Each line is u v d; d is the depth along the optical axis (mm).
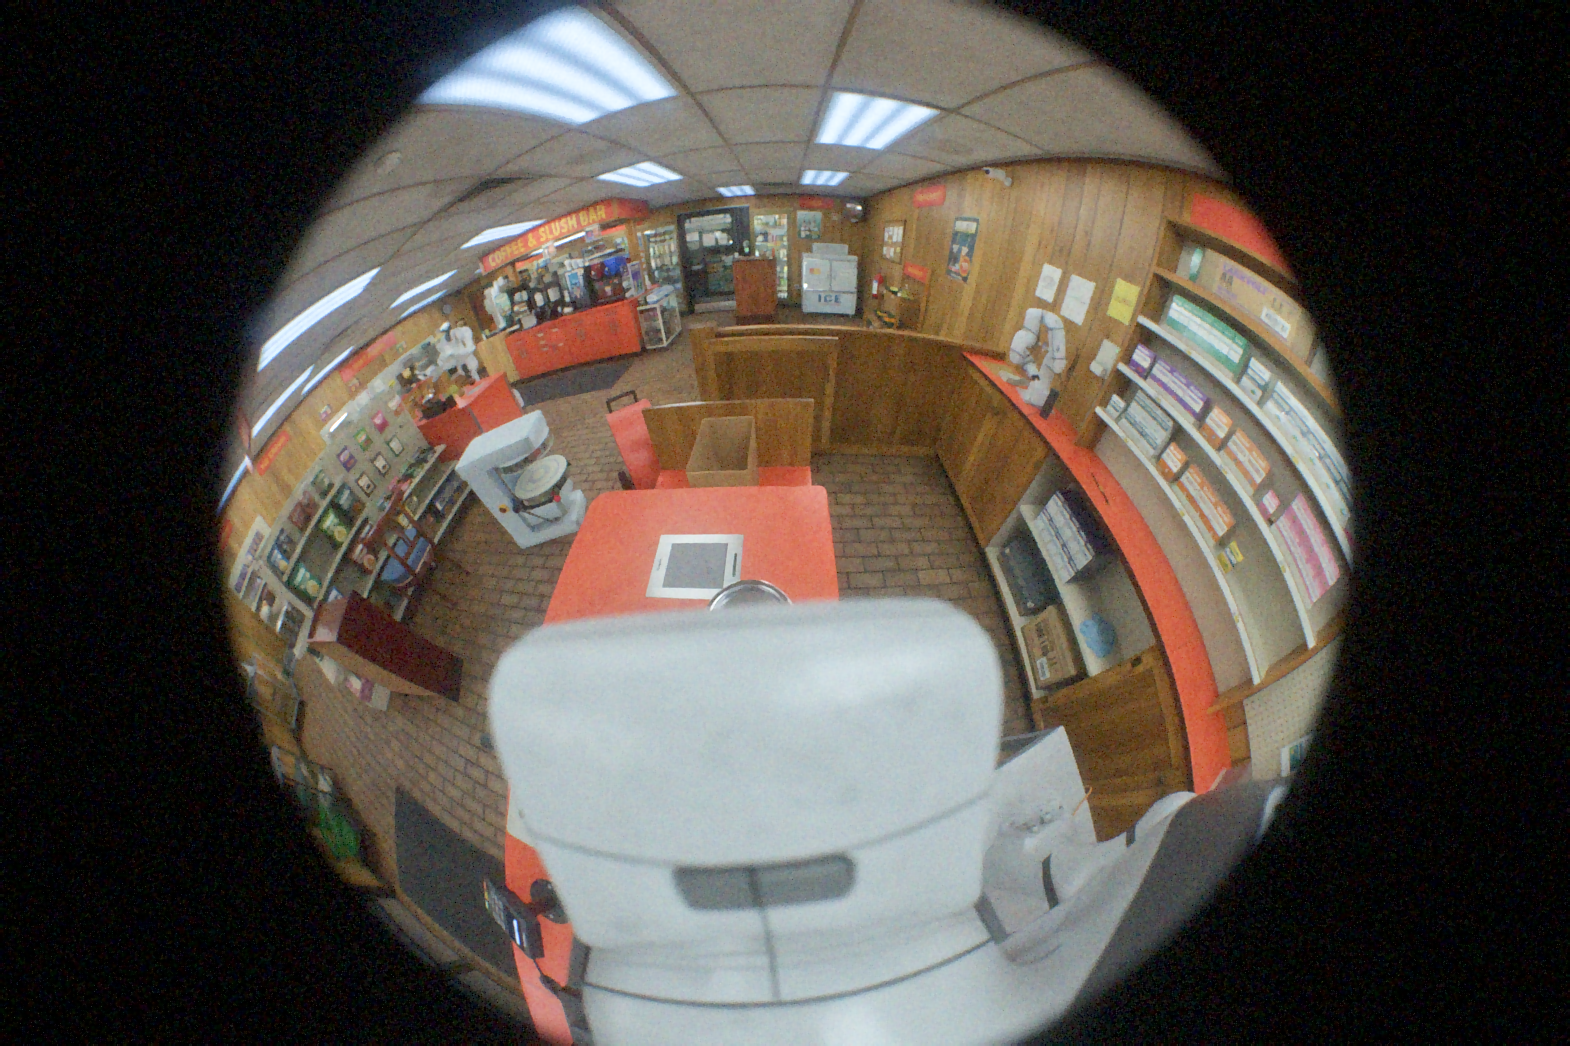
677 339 4282
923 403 1980
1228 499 359
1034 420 1142
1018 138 488
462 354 1830
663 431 1159
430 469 1794
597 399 3114
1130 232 408
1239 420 266
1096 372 885
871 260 4009
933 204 1831
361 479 964
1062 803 331
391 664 685
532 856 251
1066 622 1061
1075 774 363
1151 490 723
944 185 1553
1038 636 1171
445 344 1848
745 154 1497
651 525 734
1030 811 336
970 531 1875
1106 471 942
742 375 1753
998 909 215
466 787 775
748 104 652
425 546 1258
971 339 1962
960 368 1744
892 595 1611
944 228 1844
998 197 1078
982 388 1531
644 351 4008
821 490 802
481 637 1360
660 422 1126
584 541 703
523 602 1541
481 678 1201
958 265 1845
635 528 728
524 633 1416
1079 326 945
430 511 1825
